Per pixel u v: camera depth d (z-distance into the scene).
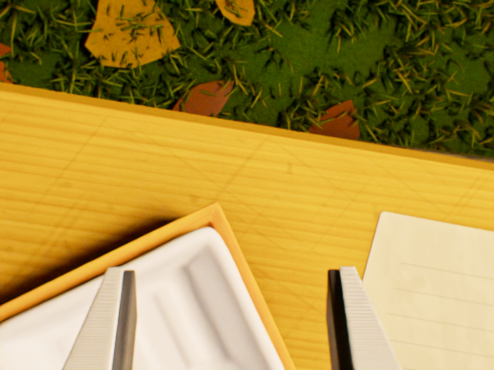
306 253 0.618
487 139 1.450
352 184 0.614
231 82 1.352
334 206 0.615
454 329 0.644
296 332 0.628
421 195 0.623
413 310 0.637
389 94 1.413
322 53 1.386
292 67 1.383
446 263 0.634
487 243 0.636
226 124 0.606
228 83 1.351
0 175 0.579
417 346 0.642
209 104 1.351
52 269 0.595
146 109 0.602
